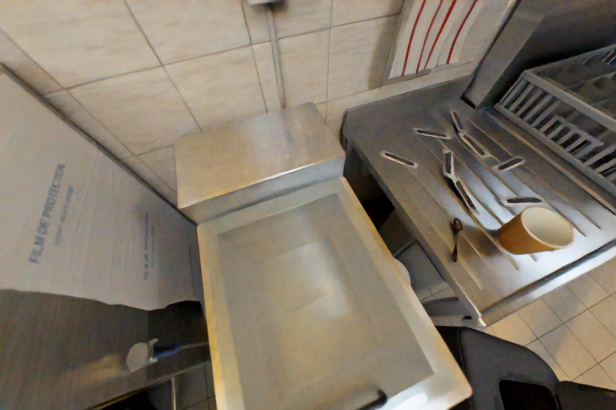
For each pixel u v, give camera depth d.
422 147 0.735
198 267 0.810
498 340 0.645
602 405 0.489
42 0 0.320
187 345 0.529
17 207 0.301
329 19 0.491
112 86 0.444
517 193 0.618
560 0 0.549
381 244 0.479
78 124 0.477
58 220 0.353
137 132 0.541
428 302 0.652
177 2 0.378
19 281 0.275
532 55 0.694
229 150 0.536
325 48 0.542
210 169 0.505
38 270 0.300
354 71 0.626
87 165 0.453
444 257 0.534
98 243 0.415
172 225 0.726
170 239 0.683
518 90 0.737
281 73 0.542
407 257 1.173
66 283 0.332
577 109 0.614
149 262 0.545
